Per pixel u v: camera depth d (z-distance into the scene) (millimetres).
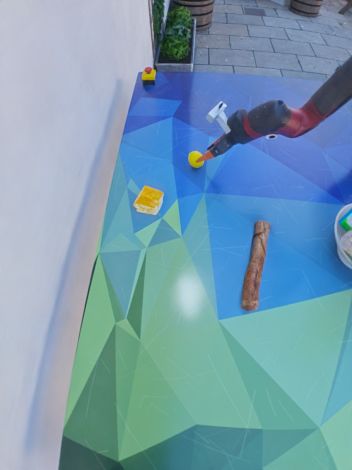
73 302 1005
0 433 551
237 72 2963
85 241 1097
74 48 844
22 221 658
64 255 911
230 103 1279
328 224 945
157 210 984
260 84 1357
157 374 733
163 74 1417
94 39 1004
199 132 1184
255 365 736
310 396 689
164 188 1040
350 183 1033
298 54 3190
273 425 660
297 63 3075
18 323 653
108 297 842
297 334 771
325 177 1049
